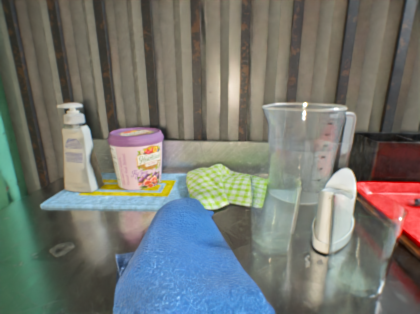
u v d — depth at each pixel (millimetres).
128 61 679
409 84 630
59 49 646
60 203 463
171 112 707
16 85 699
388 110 613
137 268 260
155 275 249
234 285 251
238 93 649
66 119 475
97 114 721
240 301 235
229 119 669
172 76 679
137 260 268
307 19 611
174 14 631
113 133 525
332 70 612
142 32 629
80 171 497
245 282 252
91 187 505
